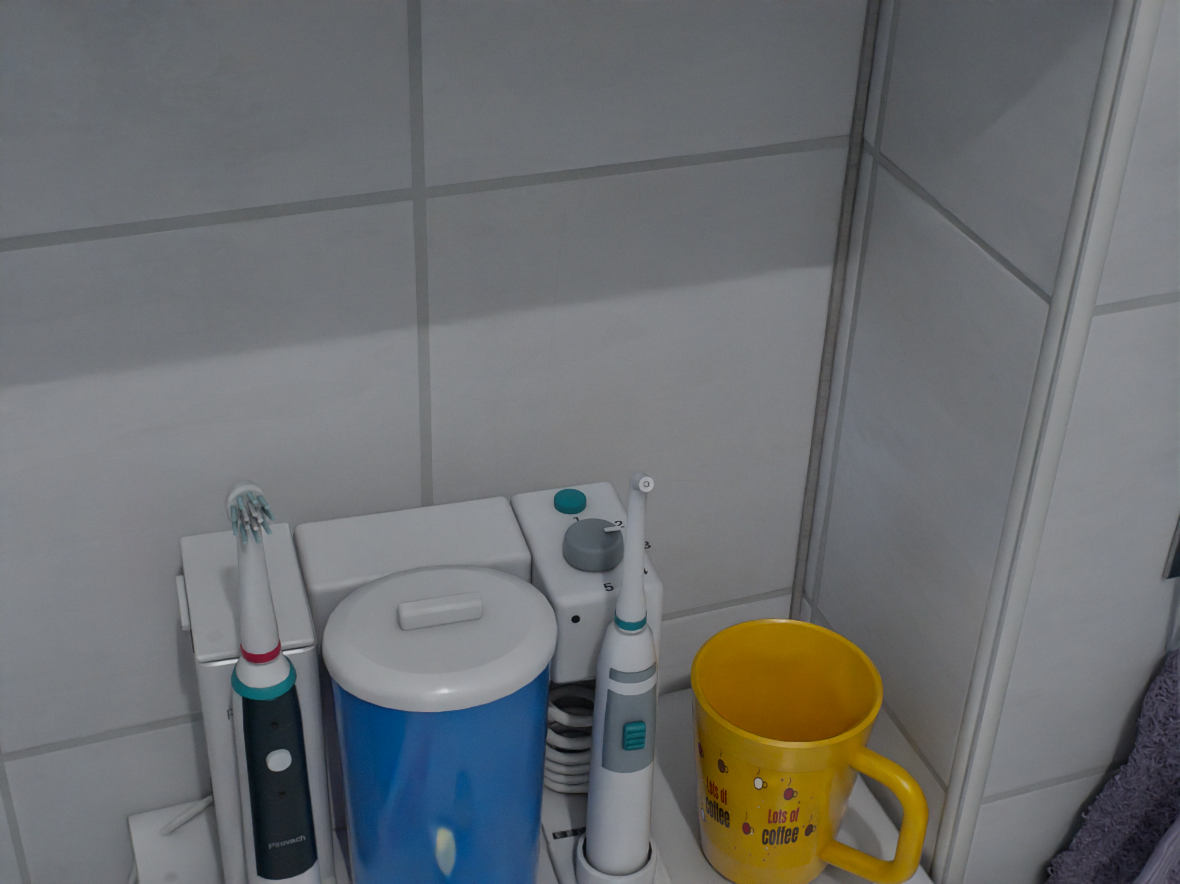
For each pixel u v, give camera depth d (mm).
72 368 659
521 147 675
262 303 673
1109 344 620
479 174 675
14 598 708
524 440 756
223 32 608
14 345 646
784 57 695
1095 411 637
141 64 604
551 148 680
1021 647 699
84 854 799
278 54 620
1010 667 703
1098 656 720
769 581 860
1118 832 753
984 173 640
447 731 620
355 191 661
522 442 756
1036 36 593
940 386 699
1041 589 683
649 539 815
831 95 713
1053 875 774
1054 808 771
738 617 866
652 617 676
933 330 696
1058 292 606
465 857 662
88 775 774
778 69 697
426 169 666
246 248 657
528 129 672
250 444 707
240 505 547
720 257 739
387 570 671
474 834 656
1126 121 564
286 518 734
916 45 671
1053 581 683
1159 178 584
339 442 722
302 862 641
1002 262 640
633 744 653
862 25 699
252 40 613
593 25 657
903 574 758
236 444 704
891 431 746
